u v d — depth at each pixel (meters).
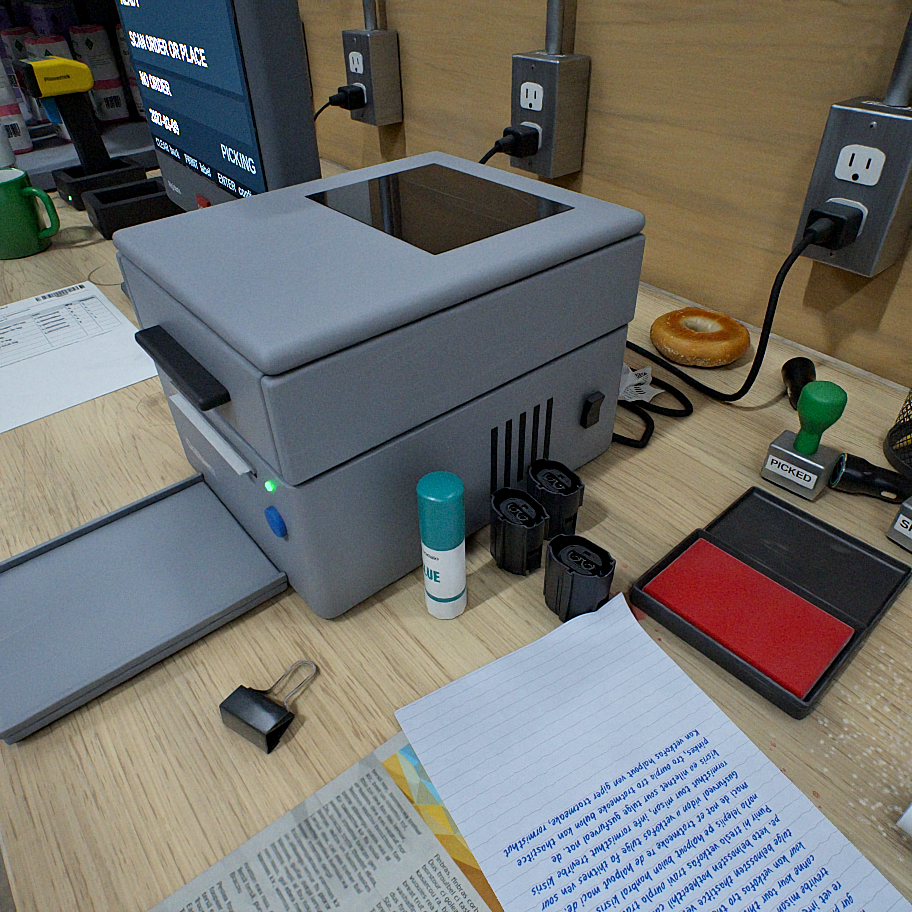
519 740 0.339
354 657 0.383
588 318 0.417
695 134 0.637
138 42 0.671
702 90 0.613
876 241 0.504
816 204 0.528
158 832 0.309
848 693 0.355
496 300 0.356
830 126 0.497
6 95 1.186
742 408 0.563
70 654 0.374
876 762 0.325
